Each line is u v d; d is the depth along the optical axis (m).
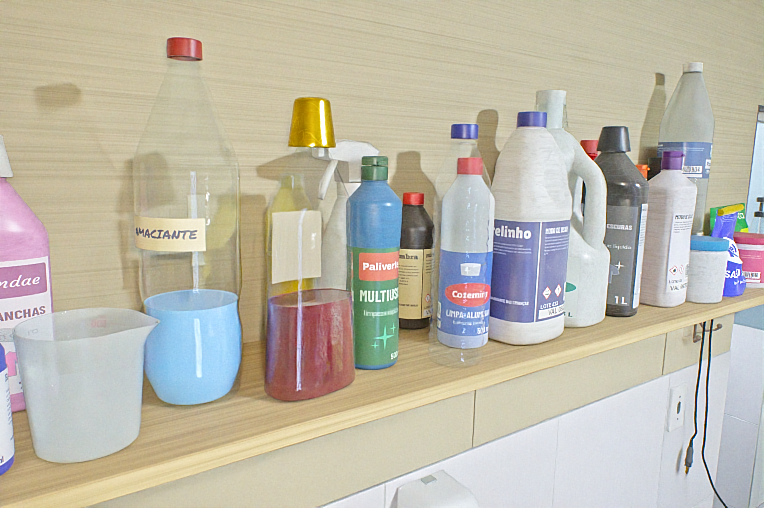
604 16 1.100
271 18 0.711
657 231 0.976
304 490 0.829
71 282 0.620
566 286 0.833
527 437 1.124
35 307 0.528
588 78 1.096
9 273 0.508
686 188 0.951
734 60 1.426
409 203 0.809
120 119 0.626
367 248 0.633
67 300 0.620
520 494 1.136
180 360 0.526
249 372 0.643
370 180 0.639
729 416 2.403
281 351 0.553
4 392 0.420
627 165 0.889
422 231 0.798
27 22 0.564
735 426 2.386
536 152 0.729
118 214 0.638
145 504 0.694
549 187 0.749
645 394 1.379
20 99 0.570
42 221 0.596
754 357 2.308
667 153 0.977
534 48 0.996
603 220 0.835
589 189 0.835
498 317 0.766
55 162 0.595
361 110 0.805
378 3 0.798
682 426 1.520
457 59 0.896
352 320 0.601
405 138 0.857
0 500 0.395
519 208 0.729
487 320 0.747
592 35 1.086
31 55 0.570
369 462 0.895
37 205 0.591
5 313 0.510
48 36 0.576
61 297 0.616
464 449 1.024
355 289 0.647
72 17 0.586
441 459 0.997
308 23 0.741
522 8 0.964
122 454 0.460
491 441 1.066
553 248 0.754
